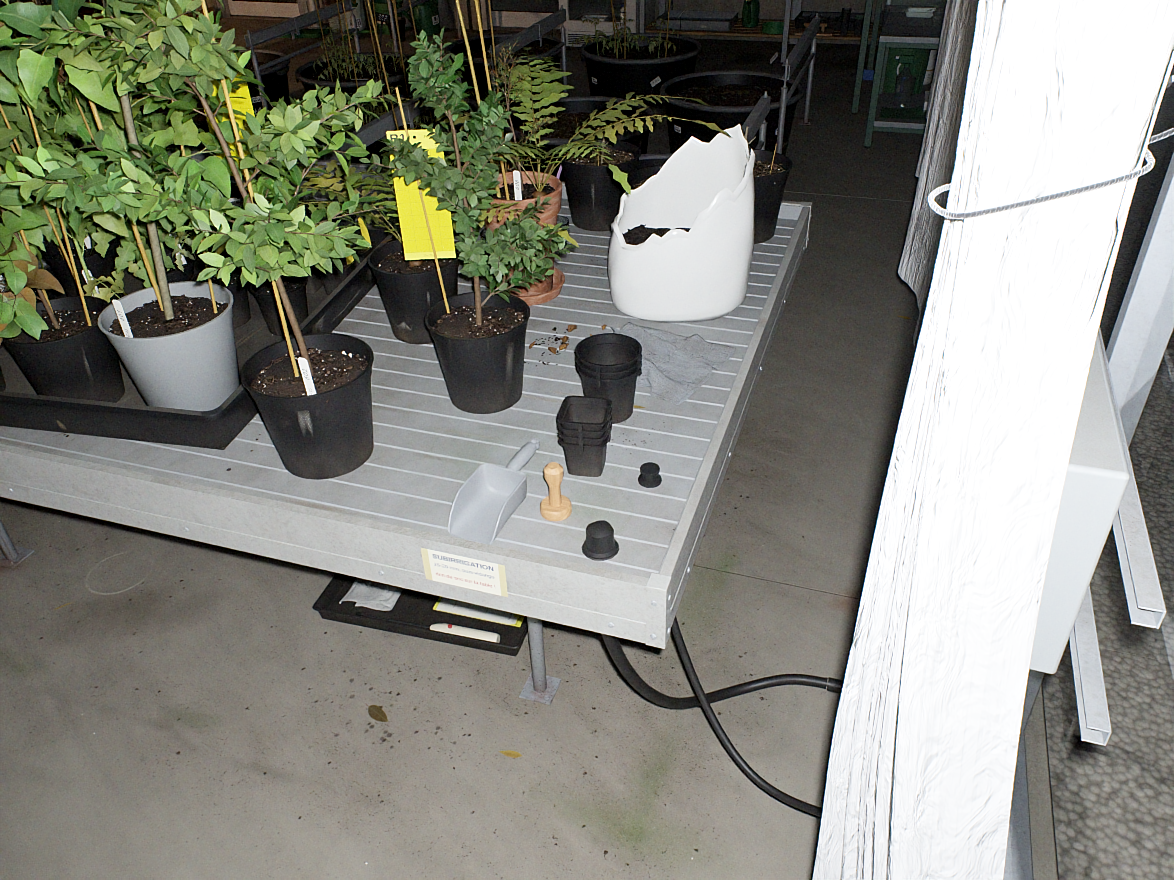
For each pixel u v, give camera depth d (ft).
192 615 8.216
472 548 4.883
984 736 2.764
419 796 6.656
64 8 4.757
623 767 6.798
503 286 6.037
